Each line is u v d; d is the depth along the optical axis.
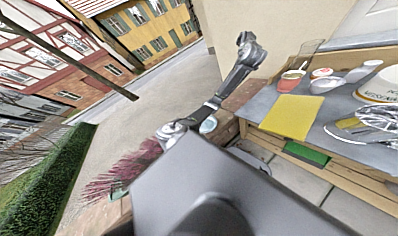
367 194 0.493
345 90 0.358
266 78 0.777
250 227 0.068
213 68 3.082
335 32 0.424
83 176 1.903
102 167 1.857
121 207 0.521
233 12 0.539
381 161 0.222
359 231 0.530
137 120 2.686
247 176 0.092
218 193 0.091
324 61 0.419
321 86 0.345
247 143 1.084
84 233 0.502
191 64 4.561
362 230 0.529
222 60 0.899
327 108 0.341
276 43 0.541
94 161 2.119
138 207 0.112
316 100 0.366
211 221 0.054
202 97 2.148
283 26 0.467
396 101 0.261
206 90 2.291
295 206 0.069
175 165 0.130
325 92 0.383
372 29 0.367
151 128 2.112
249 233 0.061
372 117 0.252
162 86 3.984
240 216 0.071
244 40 0.299
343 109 0.320
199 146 0.135
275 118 0.383
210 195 0.092
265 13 0.466
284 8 0.418
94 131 3.452
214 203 0.077
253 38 0.303
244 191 0.085
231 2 0.507
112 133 2.759
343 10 0.342
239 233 0.053
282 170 0.819
